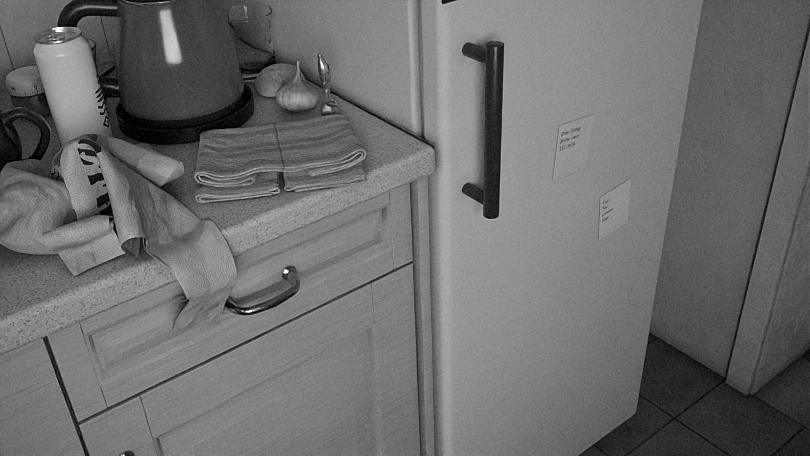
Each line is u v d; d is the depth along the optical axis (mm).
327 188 980
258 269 1011
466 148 1089
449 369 1281
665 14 1243
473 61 1030
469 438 1400
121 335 923
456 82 1027
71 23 1048
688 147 1799
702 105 1731
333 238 1067
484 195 1078
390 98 1119
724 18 1616
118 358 934
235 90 1120
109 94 1115
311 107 1157
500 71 979
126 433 980
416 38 1038
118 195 814
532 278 1316
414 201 1119
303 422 1174
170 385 992
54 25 1286
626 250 1467
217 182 974
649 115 1331
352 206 1010
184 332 982
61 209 860
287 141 1051
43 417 899
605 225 1385
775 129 1616
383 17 1063
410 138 1082
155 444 1018
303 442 1193
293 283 1008
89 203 857
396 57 1072
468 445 1407
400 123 1122
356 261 1108
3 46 1253
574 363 1521
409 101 1085
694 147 1787
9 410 869
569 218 1311
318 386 1162
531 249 1281
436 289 1208
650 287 1584
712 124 1728
